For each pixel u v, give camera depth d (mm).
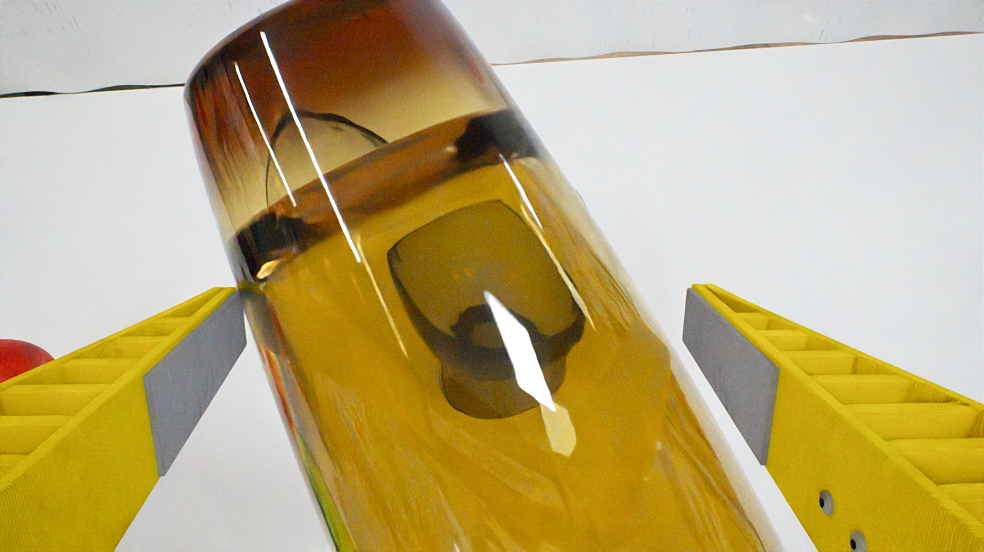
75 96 678
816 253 544
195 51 664
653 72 684
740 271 534
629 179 596
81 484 78
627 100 659
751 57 696
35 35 633
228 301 125
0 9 615
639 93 665
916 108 645
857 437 78
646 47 702
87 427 80
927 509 66
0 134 646
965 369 480
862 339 496
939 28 712
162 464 97
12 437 79
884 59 690
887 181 589
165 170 613
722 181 593
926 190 582
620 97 662
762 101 655
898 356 487
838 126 632
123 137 641
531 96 666
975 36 711
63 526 75
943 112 641
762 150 615
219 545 417
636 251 548
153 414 95
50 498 73
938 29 712
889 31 711
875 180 590
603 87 672
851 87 665
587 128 637
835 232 556
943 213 566
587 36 684
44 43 640
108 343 103
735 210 572
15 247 562
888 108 646
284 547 416
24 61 658
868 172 596
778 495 429
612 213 573
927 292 519
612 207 577
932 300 515
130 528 424
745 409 106
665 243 552
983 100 650
